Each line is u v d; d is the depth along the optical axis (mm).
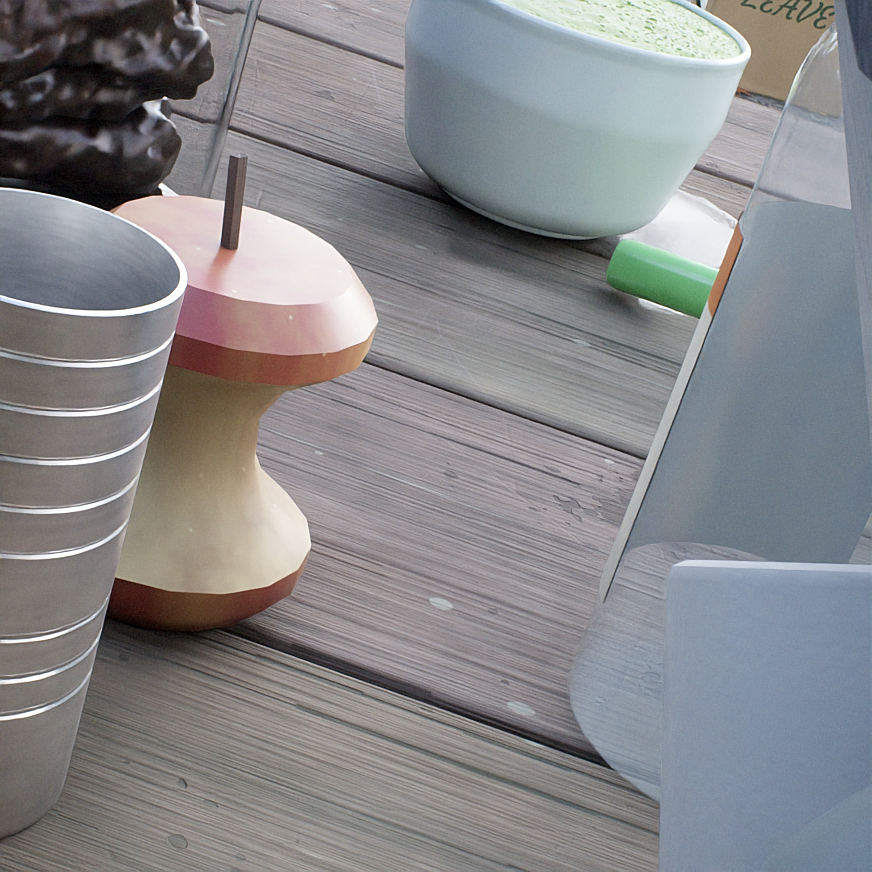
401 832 295
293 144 578
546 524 402
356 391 434
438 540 383
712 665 53
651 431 462
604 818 314
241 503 324
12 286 263
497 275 527
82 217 259
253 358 294
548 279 536
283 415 412
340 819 293
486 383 458
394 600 357
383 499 391
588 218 550
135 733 297
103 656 313
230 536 321
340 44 696
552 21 522
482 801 308
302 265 315
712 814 52
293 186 543
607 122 526
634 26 544
